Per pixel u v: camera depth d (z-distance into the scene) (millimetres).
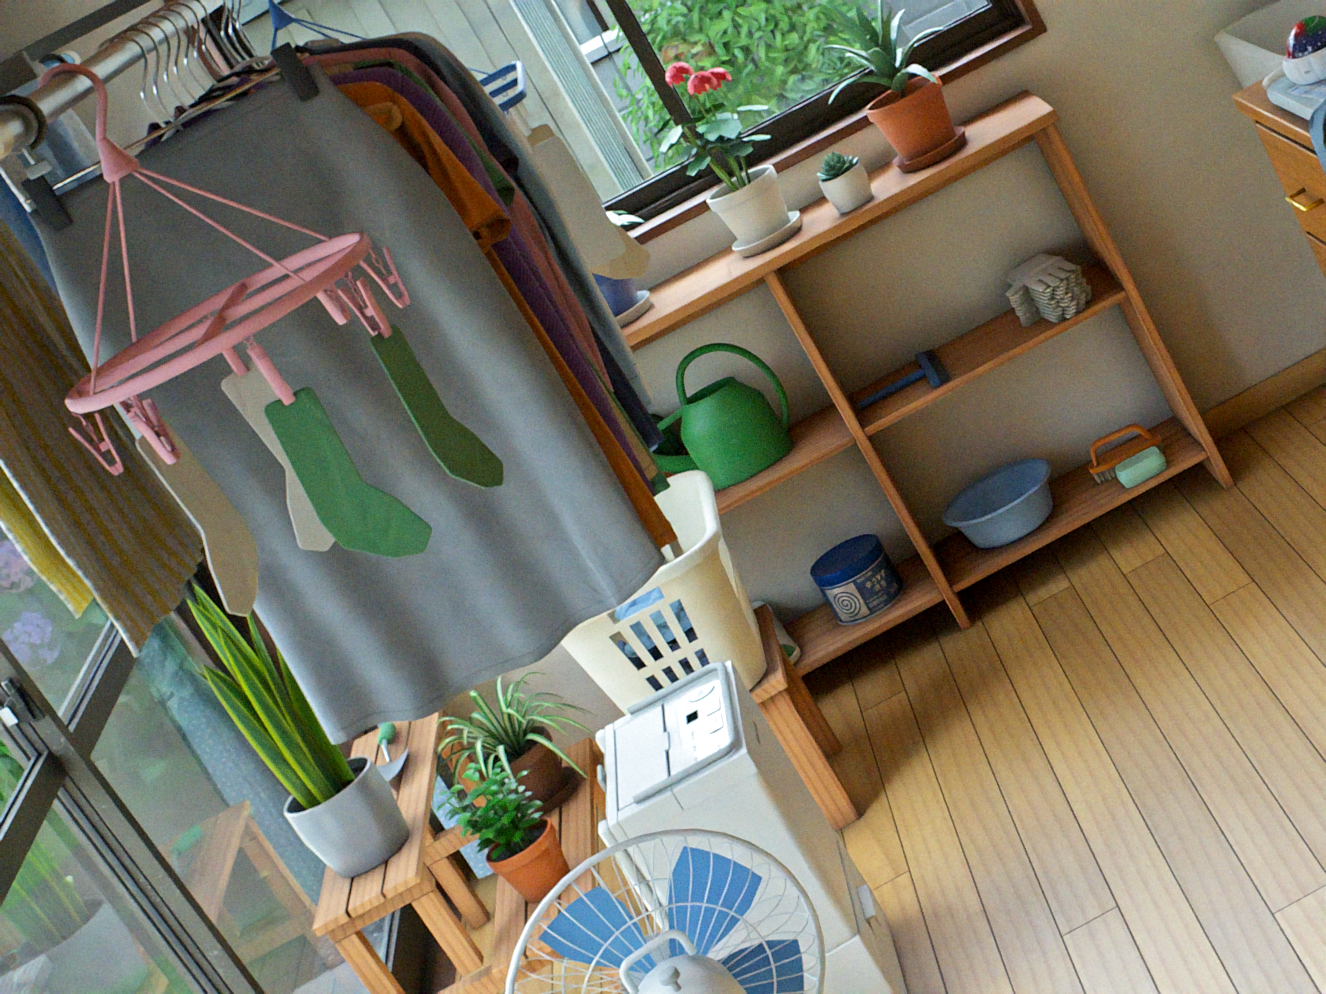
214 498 2479
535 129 3685
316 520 2561
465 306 2633
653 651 3879
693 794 3085
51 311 3075
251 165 2552
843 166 4156
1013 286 4377
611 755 3283
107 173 2264
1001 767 3868
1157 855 3401
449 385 2680
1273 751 3511
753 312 4433
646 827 3085
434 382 2672
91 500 2806
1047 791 3723
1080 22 4397
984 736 3997
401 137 2726
